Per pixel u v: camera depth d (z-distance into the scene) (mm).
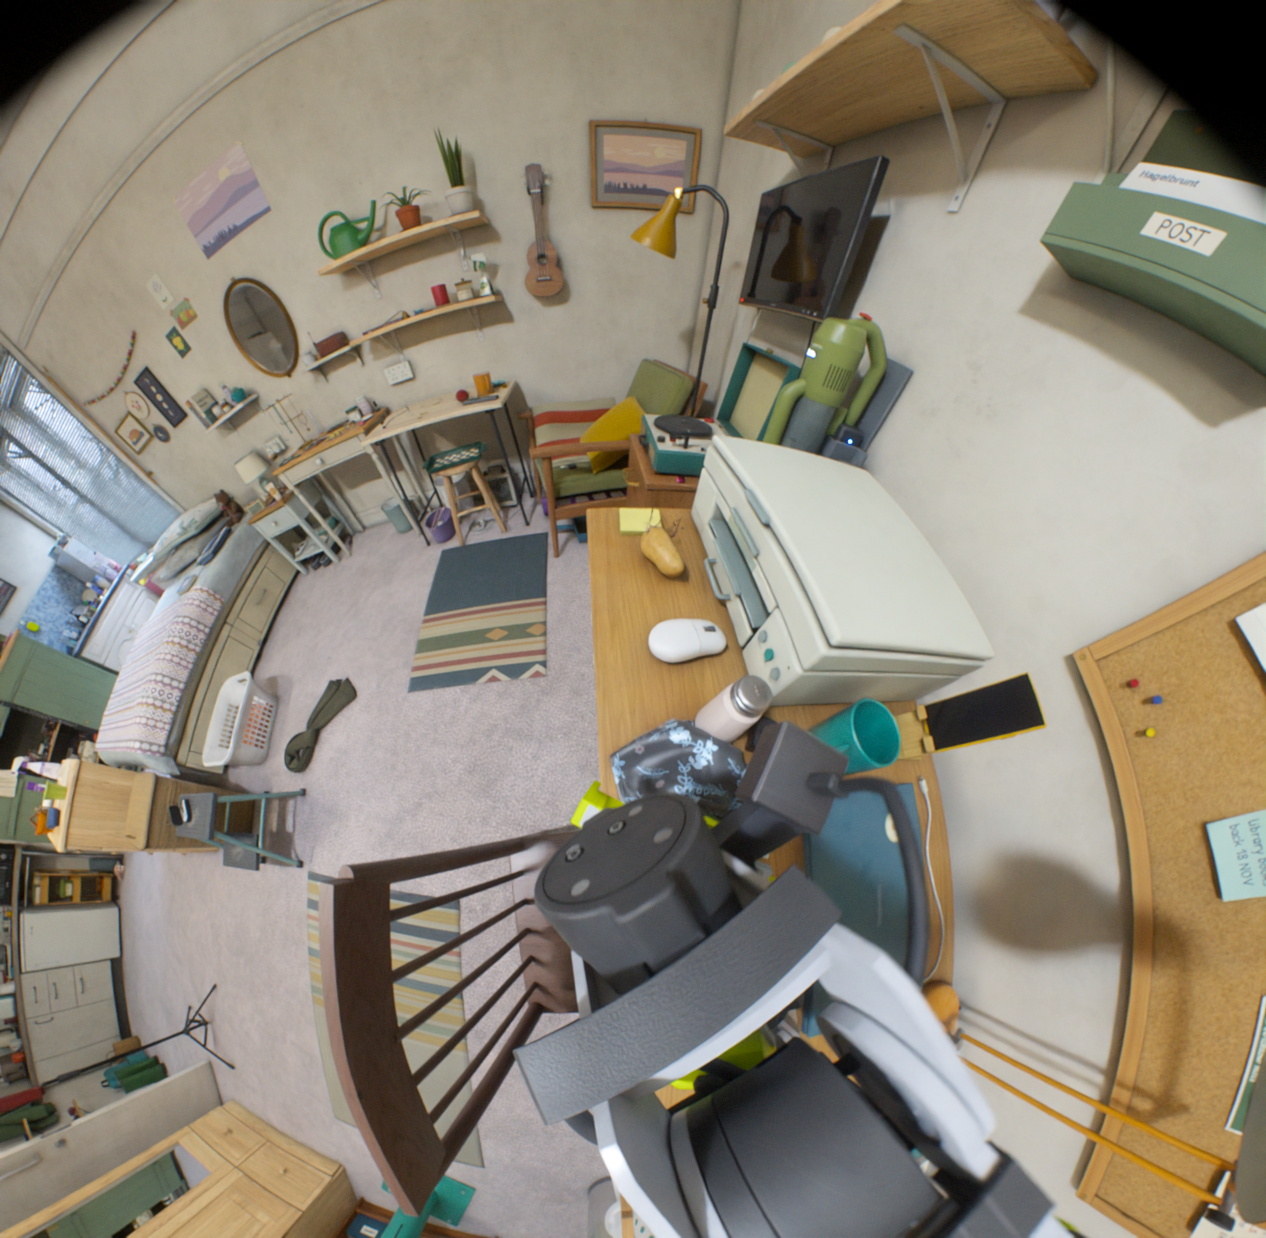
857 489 284
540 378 963
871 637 200
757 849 134
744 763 306
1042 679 158
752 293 291
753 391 530
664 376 750
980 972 189
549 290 534
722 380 701
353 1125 564
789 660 269
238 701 1093
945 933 243
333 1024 136
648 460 708
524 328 713
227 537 976
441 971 857
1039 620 150
